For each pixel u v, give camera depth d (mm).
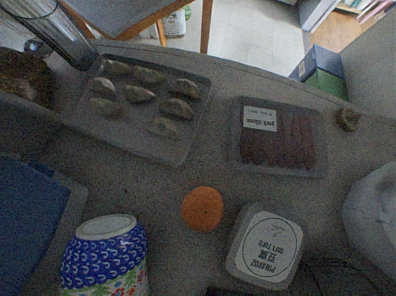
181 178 205
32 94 180
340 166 227
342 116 229
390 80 582
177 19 1097
